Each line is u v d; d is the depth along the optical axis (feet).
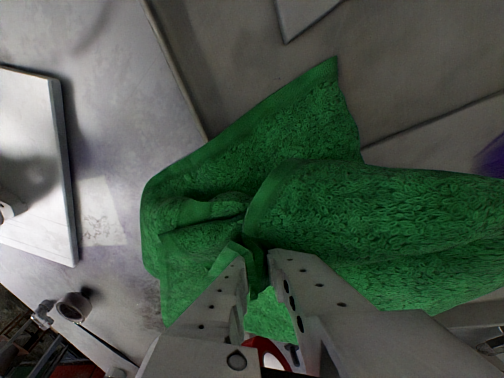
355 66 0.289
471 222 0.179
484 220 0.176
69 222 0.583
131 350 1.039
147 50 0.346
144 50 0.347
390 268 0.269
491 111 0.268
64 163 0.485
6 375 7.944
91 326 1.002
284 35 0.280
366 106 0.309
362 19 0.265
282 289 0.266
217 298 0.241
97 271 0.735
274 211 0.273
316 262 0.240
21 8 0.358
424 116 0.299
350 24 0.269
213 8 0.293
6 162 0.510
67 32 0.360
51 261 0.774
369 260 0.233
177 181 0.437
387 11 0.256
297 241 0.271
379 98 0.301
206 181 0.382
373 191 0.212
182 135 0.407
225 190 0.368
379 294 0.294
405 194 0.198
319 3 0.255
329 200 0.232
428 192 0.190
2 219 0.501
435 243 0.195
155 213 0.419
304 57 0.297
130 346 1.015
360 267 0.291
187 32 0.314
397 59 0.276
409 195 0.197
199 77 0.341
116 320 0.903
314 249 0.259
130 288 0.741
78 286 0.825
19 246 0.703
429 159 0.311
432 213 0.189
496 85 0.267
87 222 0.610
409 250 0.207
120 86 0.386
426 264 0.244
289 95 0.302
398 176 0.206
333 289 0.192
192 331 0.205
